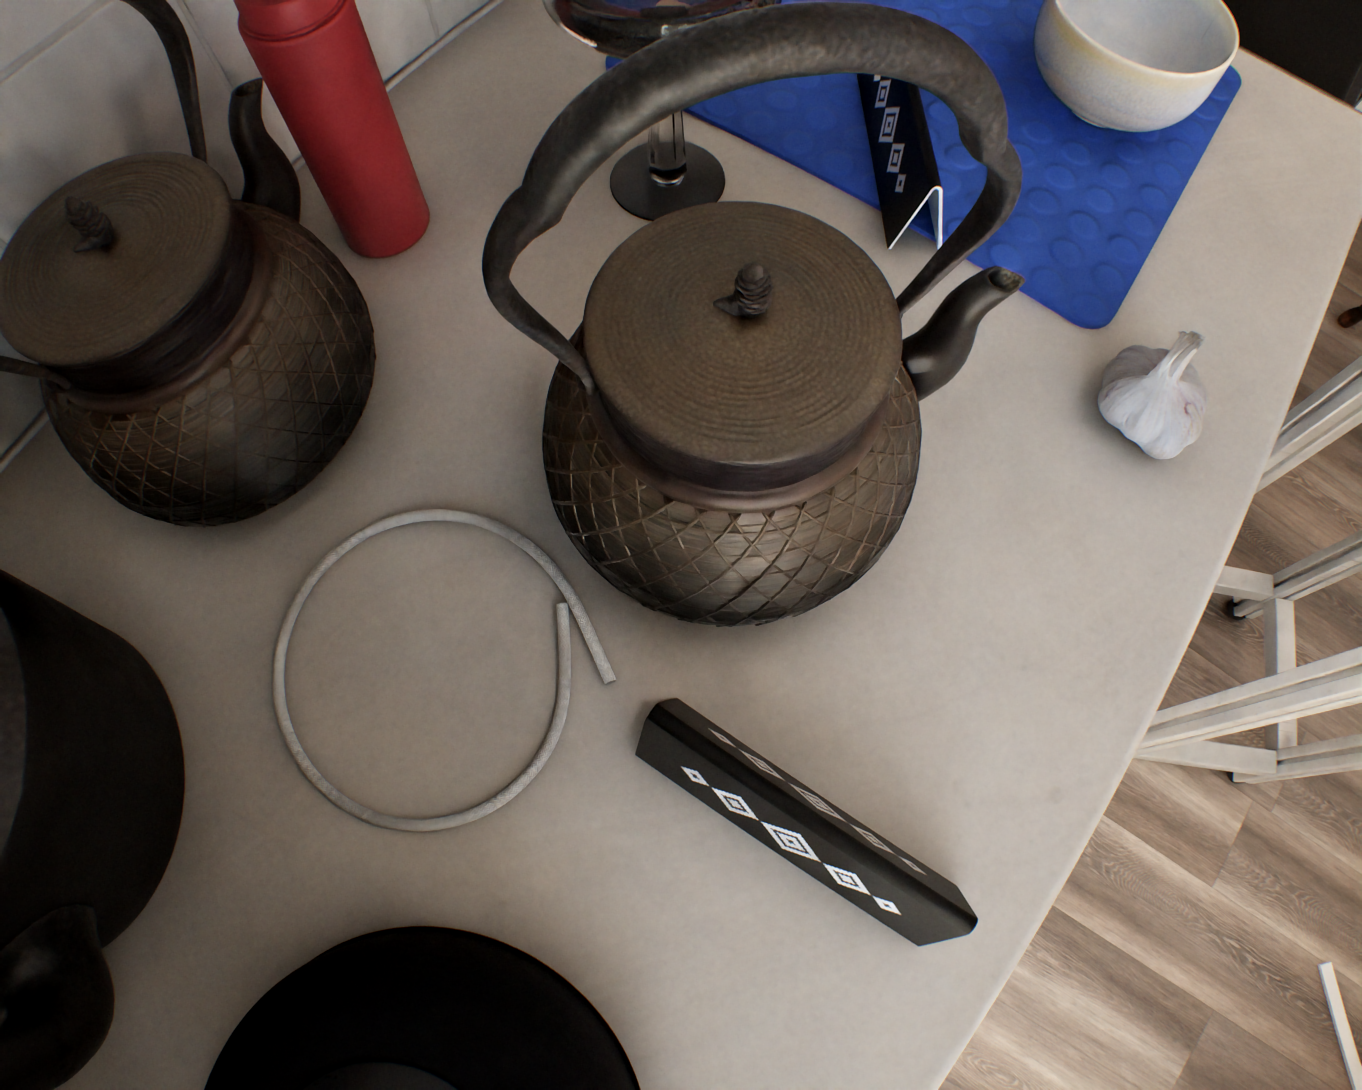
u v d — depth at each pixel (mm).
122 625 388
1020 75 513
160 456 328
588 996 341
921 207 470
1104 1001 1149
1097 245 466
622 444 305
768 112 493
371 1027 264
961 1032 337
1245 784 1254
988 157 220
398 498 411
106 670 322
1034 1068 1119
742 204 304
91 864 289
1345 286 1588
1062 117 501
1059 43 439
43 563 397
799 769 373
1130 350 410
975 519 412
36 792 255
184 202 304
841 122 491
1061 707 383
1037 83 511
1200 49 464
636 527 316
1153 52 490
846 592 400
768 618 356
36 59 318
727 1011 340
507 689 382
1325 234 483
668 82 174
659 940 349
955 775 373
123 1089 319
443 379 433
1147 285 463
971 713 382
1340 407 732
